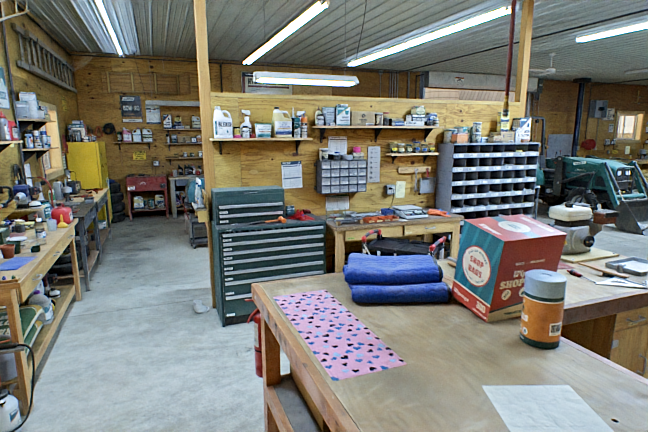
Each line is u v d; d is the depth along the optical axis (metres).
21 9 5.200
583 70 11.245
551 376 1.509
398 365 1.580
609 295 2.260
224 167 4.243
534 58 9.372
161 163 9.494
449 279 2.511
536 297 1.677
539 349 1.697
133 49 8.383
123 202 8.977
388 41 7.697
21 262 3.003
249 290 4.046
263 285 2.419
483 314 1.951
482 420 1.278
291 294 2.279
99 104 8.850
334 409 1.329
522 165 5.248
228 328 4.010
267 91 10.036
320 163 4.459
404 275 2.200
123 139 8.976
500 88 12.163
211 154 4.176
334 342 1.755
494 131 5.378
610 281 2.447
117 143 9.103
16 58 4.968
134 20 6.169
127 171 9.273
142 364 3.387
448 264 2.781
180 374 3.245
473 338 1.789
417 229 4.489
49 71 6.238
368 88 10.968
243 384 3.114
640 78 12.962
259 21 6.310
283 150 4.431
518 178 5.263
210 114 4.105
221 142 4.099
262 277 4.075
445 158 4.984
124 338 3.818
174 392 3.019
